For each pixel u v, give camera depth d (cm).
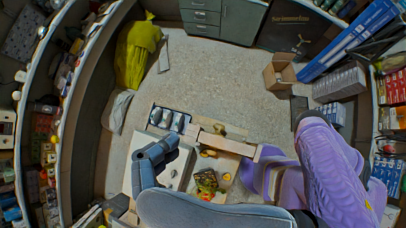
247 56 139.4
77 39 62.9
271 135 130.2
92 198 140.7
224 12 91.0
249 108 134.6
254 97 135.0
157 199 5.0
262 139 130.8
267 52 137.8
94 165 143.2
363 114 69.2
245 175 113.1
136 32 106.6
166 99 143.0
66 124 69.4
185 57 145.5
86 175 129.2
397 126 26.8
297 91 130.9
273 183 76.9
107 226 66.9
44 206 53.1
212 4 87.6
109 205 76.9
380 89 40.6
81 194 119.3
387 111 35.1
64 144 69.7
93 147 137.7
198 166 59.7
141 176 8.0
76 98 73.9
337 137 19.0
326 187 7.5
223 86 138.8
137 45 111.5
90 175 136.2
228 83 138.6
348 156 19.3
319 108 117.7
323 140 12.0
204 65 142.6
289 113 130.1
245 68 138.4
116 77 140.9
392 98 30.7
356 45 47.8
